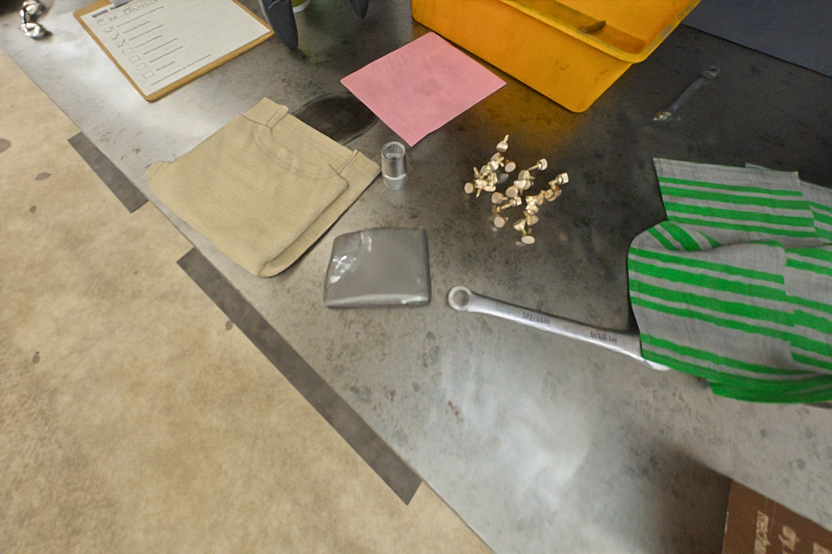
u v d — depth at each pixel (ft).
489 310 0.622
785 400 0.510
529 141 0.853
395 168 0.675
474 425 0.556
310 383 3.046
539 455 0.535
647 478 0.519
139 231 3.847
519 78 0.947
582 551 0.480
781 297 0.612
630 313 0.641
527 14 0.760
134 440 2.865
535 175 0.801
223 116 0.909
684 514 0.498
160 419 2.938
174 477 2.738
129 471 2.761
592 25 1.006
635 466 0.527
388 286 0.582
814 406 0.519
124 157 0.844
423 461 0.533
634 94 0.931
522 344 0.617
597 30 1.059
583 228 0.731
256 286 0.676
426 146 0.849
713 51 1.017
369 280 0.590
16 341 3.273
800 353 0.598
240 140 0.825
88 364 3.163
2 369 3.151
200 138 0.871
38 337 3.289
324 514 2.613
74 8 1.173
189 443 2.850
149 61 1.006
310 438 2.857
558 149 0.839
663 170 0.797
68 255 3.712
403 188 0.788
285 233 0.663
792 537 0.421
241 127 0.835
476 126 0.880
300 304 0.658
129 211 3.958
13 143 4.523
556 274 0.681
